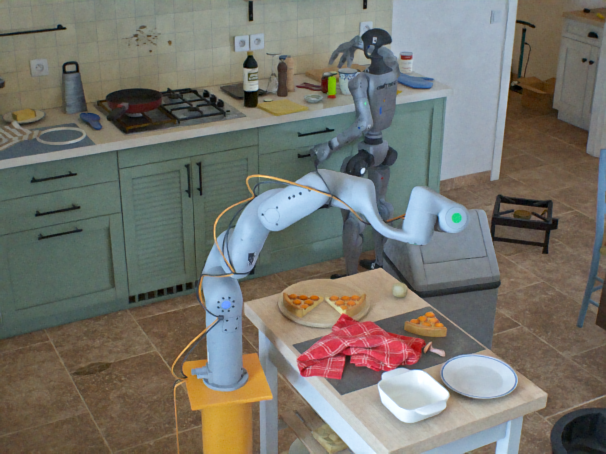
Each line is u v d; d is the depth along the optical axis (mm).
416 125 4860
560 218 5529
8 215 3963
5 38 4223
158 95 4389
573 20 6816
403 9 5222
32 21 4251
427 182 5052
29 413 3733
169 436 3608
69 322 4379
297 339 2622
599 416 3516
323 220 4808
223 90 4745
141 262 4376
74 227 4135
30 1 4212
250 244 2324
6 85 4308
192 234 4447
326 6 4965
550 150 6609
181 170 4283
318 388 2455
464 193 5868
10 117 4291
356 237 4565
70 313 4362
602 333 4333
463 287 3444
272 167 4528
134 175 4177
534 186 5986
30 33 4268
